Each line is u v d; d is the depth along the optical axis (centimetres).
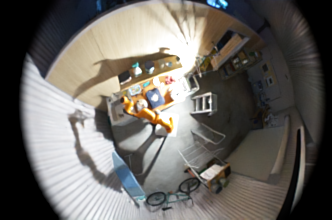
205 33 112.0
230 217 47.0
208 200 141.7
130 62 112.2
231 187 142.3
